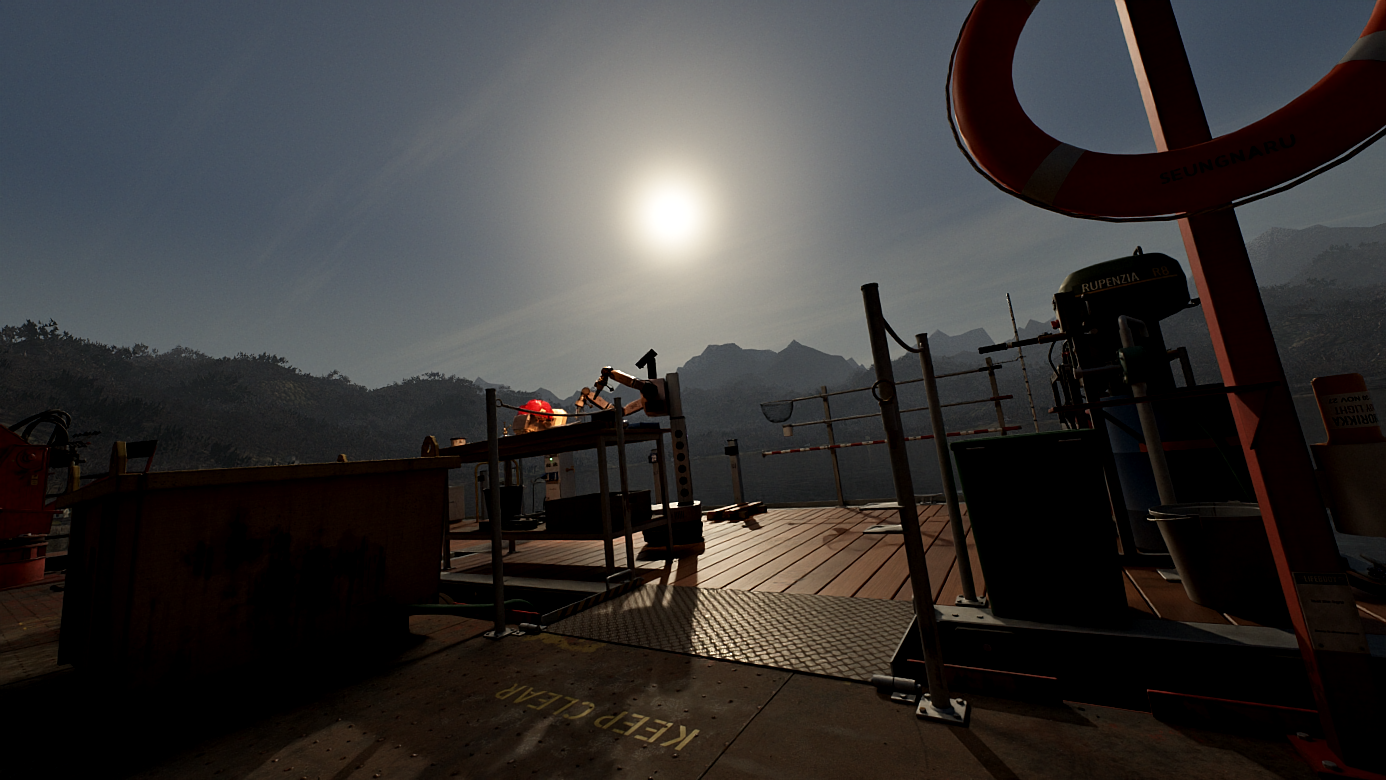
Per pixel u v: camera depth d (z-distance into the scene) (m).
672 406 3.763
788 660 1.358
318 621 1.644
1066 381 2.547
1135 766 0.819
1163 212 0.873
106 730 1.384
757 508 4.839
